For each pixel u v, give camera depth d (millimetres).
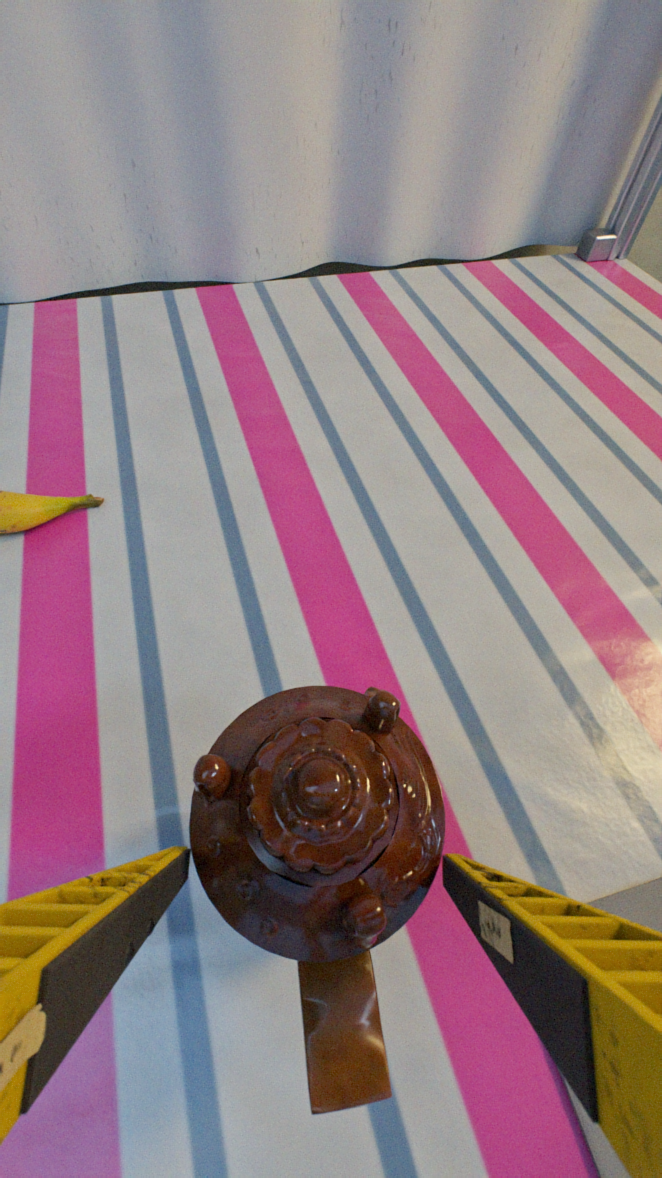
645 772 253
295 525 338
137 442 379
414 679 276
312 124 465
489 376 455
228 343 466
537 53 463
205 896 213
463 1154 173
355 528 339
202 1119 175
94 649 277
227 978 197
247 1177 167
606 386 455
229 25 388
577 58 490
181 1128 173
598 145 556
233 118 431
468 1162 172
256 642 285
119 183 458
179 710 260
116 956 88
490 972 203
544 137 533
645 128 550
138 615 291
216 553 321
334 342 476
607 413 431
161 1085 179
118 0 371
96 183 452
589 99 525
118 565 312
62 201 450
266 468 370
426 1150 173
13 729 250
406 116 473
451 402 429
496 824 235
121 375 428
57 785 236
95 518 333
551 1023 74
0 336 454
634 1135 56
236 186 469
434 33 435
